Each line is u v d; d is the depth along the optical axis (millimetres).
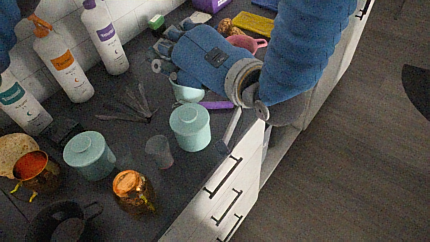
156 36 1084
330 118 1921
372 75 2142
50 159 666
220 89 505
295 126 1748
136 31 1100
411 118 1865
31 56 827
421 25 2471
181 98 837
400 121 1858
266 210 1563
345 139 1807
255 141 974
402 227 1448
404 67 2163
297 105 410
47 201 692
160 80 934
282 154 1642
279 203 1581
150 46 1019
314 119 1928
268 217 1538
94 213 604
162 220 639
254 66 463
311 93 1492
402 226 1451
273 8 1100
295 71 340
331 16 277
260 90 415
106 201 679
